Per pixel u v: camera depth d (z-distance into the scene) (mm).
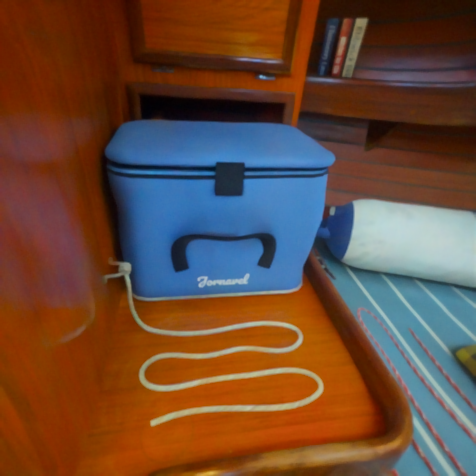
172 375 426
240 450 355
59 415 281
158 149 407
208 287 528
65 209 301
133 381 415
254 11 538
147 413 382
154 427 369
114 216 509
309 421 387
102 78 466
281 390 419
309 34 581
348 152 1013
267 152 435
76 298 324
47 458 266
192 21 532
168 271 498
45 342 253
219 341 479
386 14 886
